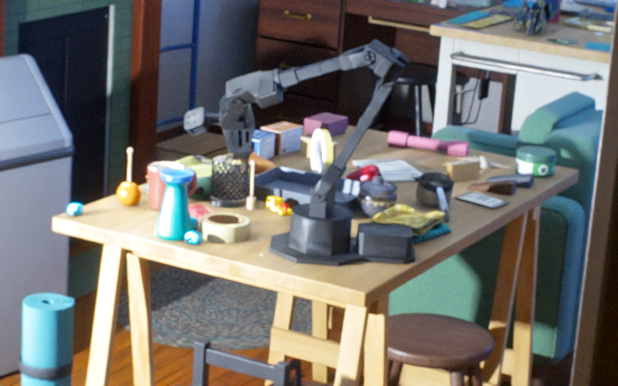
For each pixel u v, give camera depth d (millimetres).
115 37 5671
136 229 3516
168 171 3465
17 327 4574
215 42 6891
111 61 5692
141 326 3807
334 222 3393
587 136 4519
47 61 5384
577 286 4599
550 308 4498
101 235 3508
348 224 3420
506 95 6354
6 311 4528
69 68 5497
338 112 6727
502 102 6361
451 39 5447
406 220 3596
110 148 5775
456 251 3603
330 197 3428
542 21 5349
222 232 3459
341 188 3883
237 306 5257
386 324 3479
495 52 5382
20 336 4591
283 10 6714
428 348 3779
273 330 4439
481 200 3876
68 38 5460
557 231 4440
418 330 3890
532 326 4323
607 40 5380
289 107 6798
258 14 6774
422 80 6627
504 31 5413
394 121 7191
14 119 4462
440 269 4632
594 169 4513
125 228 3517
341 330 4630
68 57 5480
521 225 4107
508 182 3969
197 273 5536
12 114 4465
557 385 4813
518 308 4307
